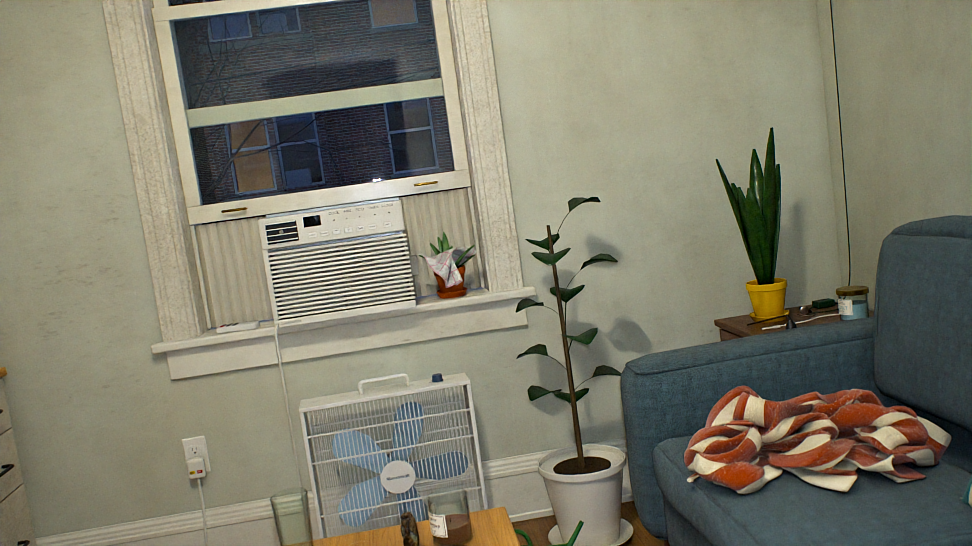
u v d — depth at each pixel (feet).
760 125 9.102
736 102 9.047
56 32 8.210
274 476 8.876
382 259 8.539
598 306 9.094
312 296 8.496
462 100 8.814
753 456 5.805
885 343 6.756
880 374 6.855
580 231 8.991
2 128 8.240
